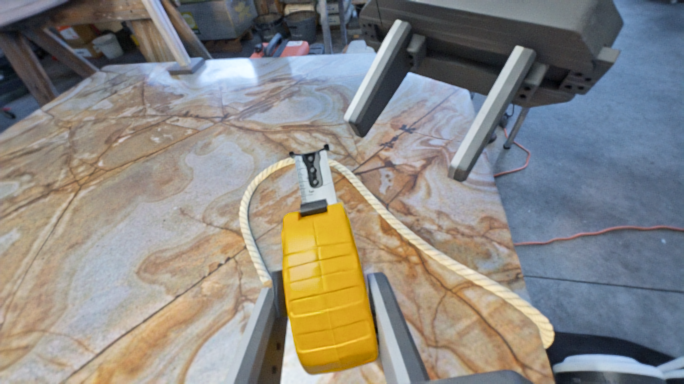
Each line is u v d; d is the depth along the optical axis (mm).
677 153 1249
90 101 539
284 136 389
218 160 370
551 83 129
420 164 322
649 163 1229
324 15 1039
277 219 291
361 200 296
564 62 112
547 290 924
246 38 2877
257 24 2462
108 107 513
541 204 1150
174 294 247
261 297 111
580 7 99
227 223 295
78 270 276
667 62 1743
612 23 104
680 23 2069
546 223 1089
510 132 1330
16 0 744
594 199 1138
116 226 310
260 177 327
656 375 306
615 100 1550
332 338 94
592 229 1051
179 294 247
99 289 259
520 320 203
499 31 115
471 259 238
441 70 158
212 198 323
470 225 260
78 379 210
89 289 261
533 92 122
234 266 260
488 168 306
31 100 2475
